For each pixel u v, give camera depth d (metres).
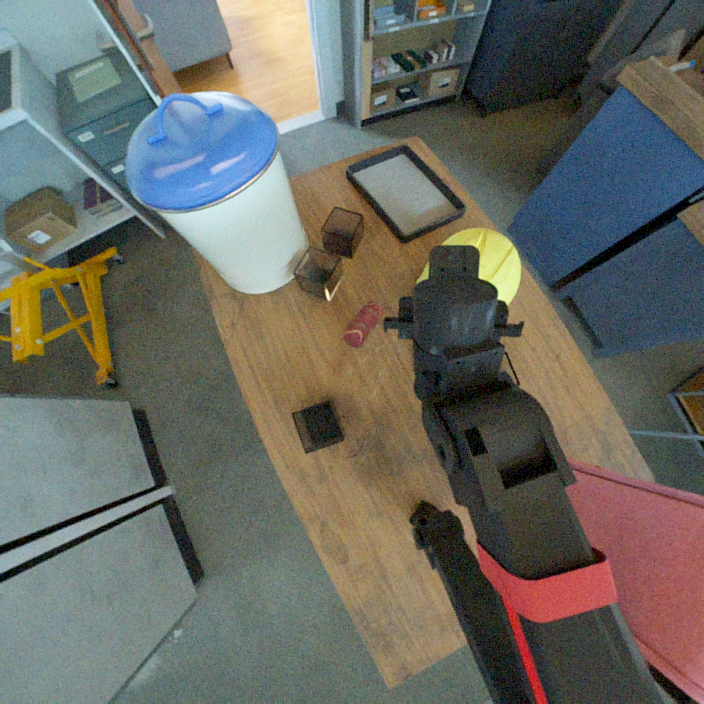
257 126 0.293
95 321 1.290
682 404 1.370
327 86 1.629
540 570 0.103
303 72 2.022
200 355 1.399
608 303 1.208
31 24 0.829
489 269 0.400
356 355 0.533
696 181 0.711
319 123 1.846
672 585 0.157
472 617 0.208
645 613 0.159
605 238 1.073
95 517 0.811
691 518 0.171
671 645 0.140
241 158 0.284
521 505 0.118
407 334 0.316
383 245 0.593
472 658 1.063
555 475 0.120
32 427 0.753
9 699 0.445
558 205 1.208
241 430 1.311
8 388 1.328
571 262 1.298
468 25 1.499
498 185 1.723
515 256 0.412
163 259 1.542
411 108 1.860
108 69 0.959
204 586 1.124
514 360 0.536
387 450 0.492
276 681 1.028
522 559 0.106
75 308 1.457
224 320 0.546
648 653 0.145
